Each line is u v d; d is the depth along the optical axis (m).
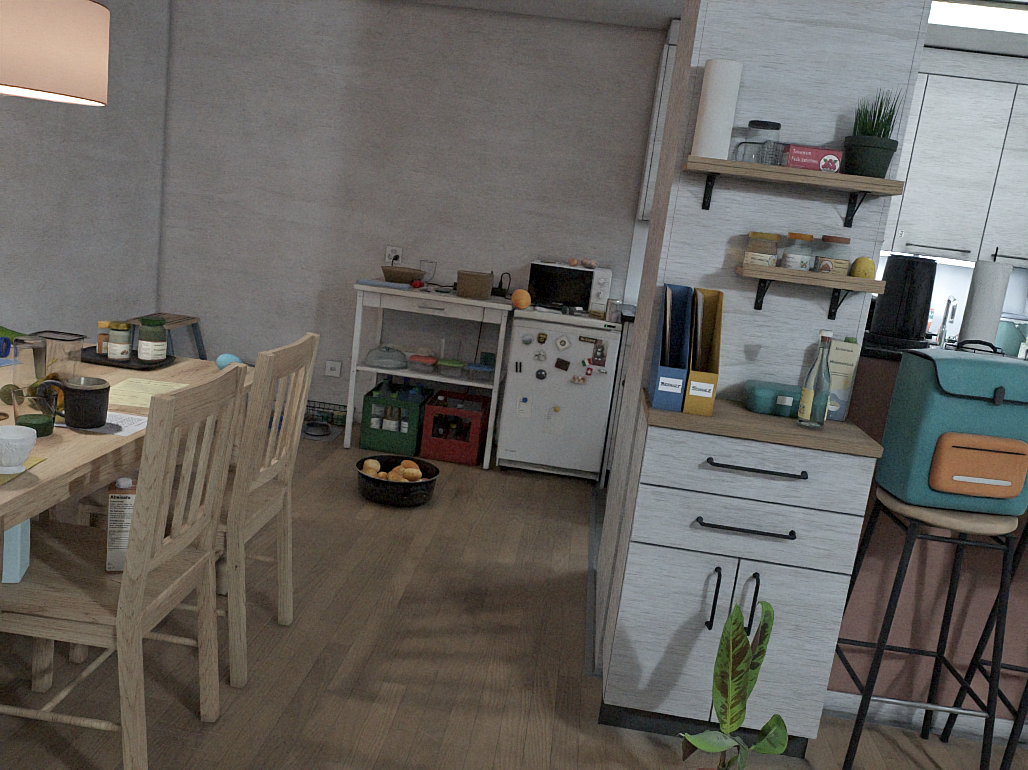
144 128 4.753
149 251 4.993
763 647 2.049
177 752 2.088
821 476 2.169
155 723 2.185
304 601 2.913
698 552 2.240
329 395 5.167
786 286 2.417
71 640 1.796
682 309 2.425
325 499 3.868
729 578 2.240
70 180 4.162
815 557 2.208
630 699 2.329
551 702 2.502
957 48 4.193
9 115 3.680
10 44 1.877
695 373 2.210
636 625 2.289
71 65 1.972
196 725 2.197
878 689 2.630
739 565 2.232
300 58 4.827
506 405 4.450
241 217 5.024
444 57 4.750
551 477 4.601
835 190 2.358
